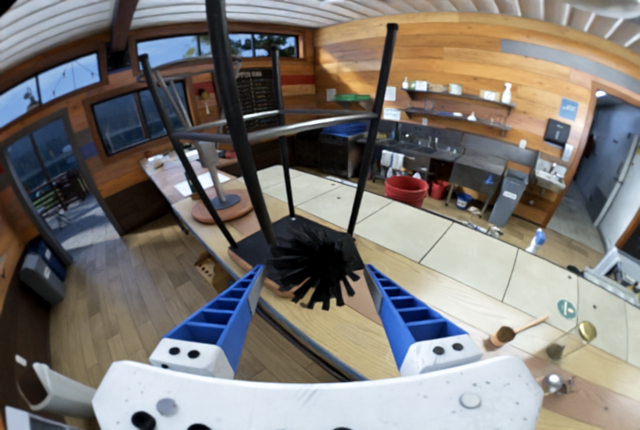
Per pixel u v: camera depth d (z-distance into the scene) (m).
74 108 1.348
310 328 0.536
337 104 3.714
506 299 0.556
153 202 2.799
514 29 1.234
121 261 2.144
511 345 0.430
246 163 0.309
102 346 1.202
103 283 1.823
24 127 0.895
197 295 1.794
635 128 1.201
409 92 2.654
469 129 2.535
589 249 1.986
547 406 0.251
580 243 2.110
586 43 0.708
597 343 0.334
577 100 1.304
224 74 0.203
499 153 2.426
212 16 0.139
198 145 0.792
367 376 0.421
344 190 1.180
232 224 0.945
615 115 1.812
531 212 2.489
